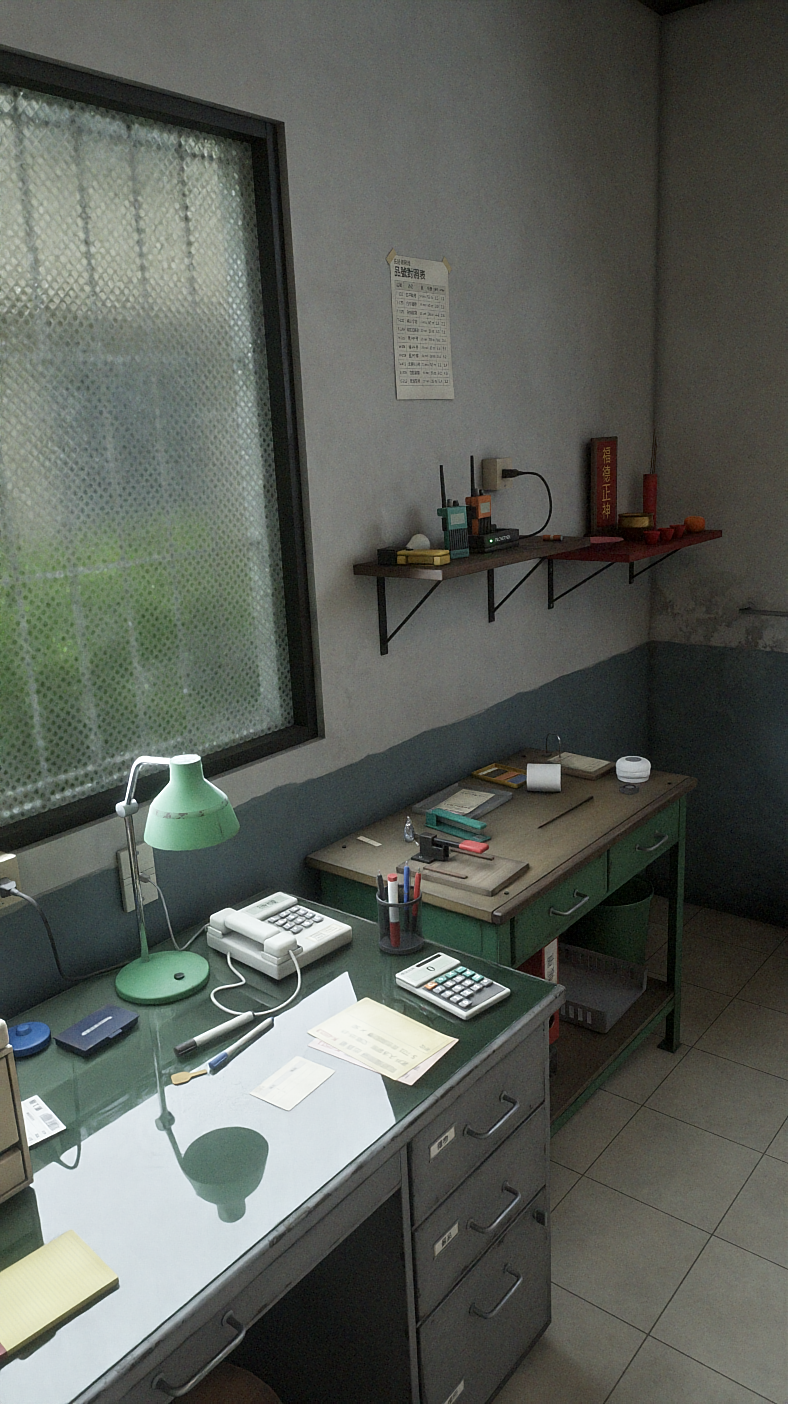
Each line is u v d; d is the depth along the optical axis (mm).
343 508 2166
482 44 2334
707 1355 1845
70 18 1552
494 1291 1680
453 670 2556
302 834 2194
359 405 2164
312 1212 1241
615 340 2987
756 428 3055
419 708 2465
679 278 3096
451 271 2350
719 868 3460
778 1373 1804
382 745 2371
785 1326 1896
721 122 2922
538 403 2707
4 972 1670
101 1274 1134
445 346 2364
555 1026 2491
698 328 3095
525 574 2763
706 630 3297
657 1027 2846
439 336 2343
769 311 2957
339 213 2047
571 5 2594
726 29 2859
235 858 2047
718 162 2952
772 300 2945
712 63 2902
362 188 2089
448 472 2437
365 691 2298
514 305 2564
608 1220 2168
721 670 3296
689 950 3248
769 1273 2015
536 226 2596
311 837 2218
